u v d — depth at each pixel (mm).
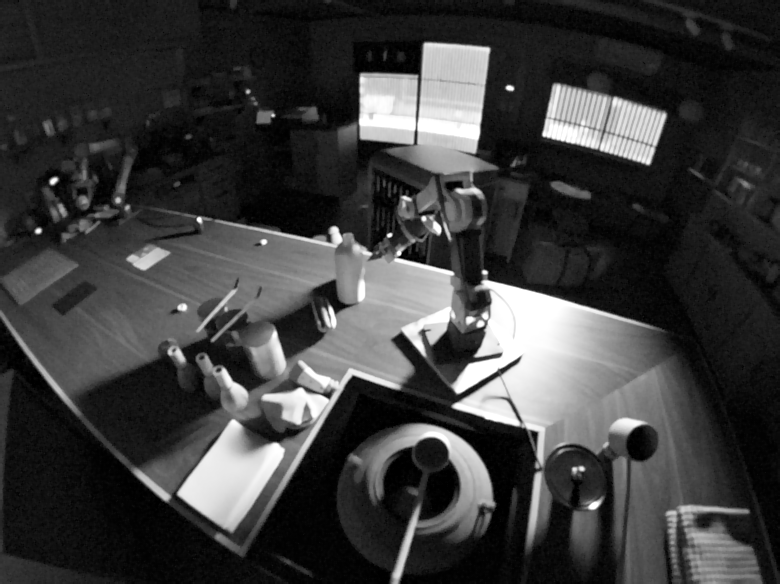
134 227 1274
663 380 671
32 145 1357
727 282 1753
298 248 1115
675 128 2856
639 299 2479
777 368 1211
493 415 621
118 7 1350
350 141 3540
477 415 616
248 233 1203
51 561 495
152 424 556
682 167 2987
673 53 2377
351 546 534
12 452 604
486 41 3210
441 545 382
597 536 411
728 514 335
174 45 2141
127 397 596
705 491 433
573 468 468
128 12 1424
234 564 997
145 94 2147
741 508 386
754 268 1523
